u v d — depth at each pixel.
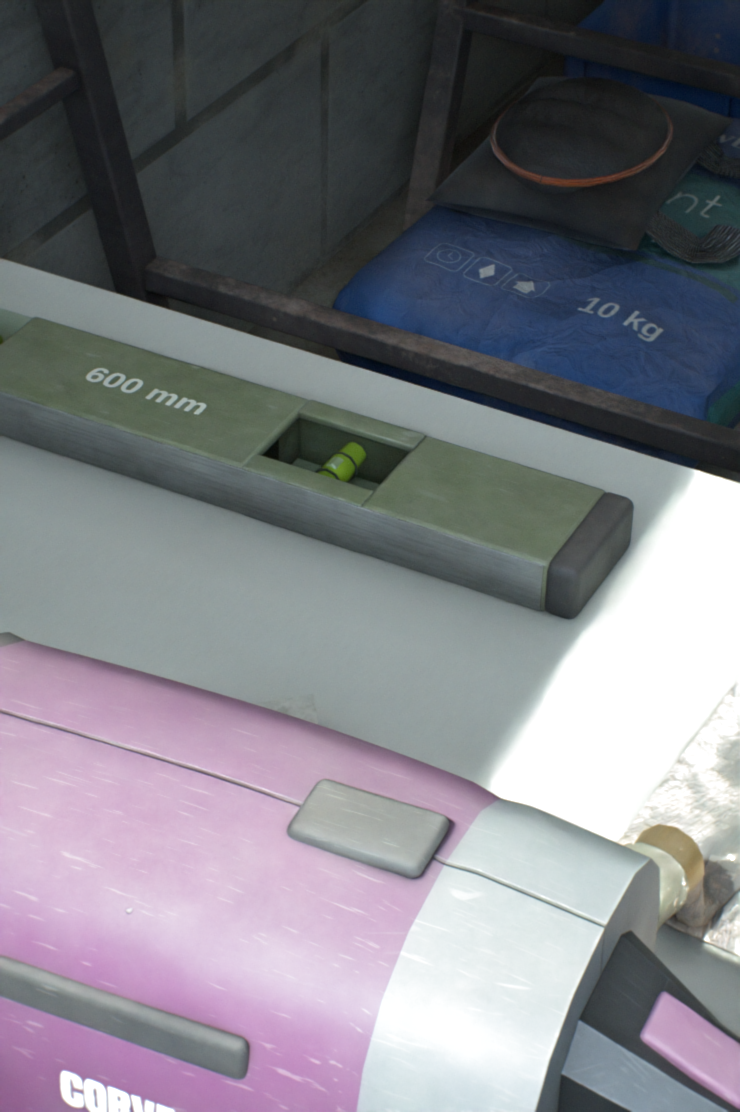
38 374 1.016
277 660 0.911
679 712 0.891
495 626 0.929
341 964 0.432
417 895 0.440
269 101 2.045
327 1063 0.431
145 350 1.032
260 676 0.903
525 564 0.925
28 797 0.455
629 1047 0.439
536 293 1.744
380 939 0.434
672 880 0.734
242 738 0.468
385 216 2.293
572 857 0.452
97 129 1.644
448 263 1.765
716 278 1.759
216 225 2.029
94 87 1.622
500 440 1.026
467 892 0.440
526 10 2.463
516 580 0.931
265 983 0.434
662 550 0.968
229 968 0.435
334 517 0.957
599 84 1.857
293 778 0.459
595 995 0.442
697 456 1.605
